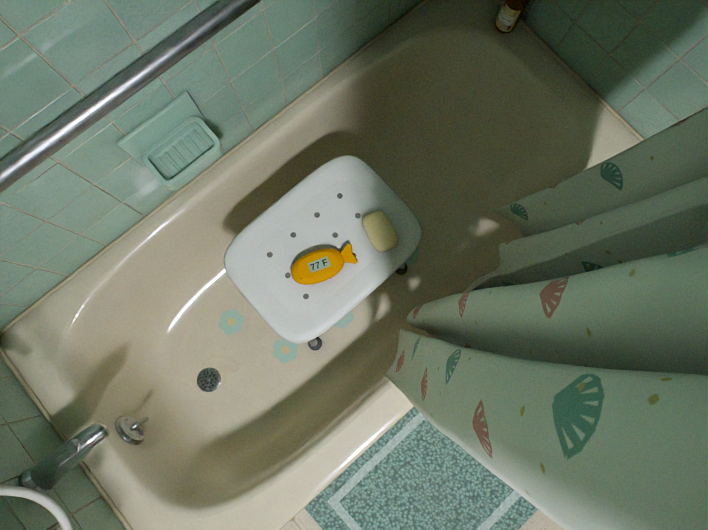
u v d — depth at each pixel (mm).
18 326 1051
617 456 223
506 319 556
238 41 839
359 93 1224
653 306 289
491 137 1303
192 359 1344
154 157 905
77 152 780
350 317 1368
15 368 1033
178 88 827
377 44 1181
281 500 991
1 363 1019
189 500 1020
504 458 361
